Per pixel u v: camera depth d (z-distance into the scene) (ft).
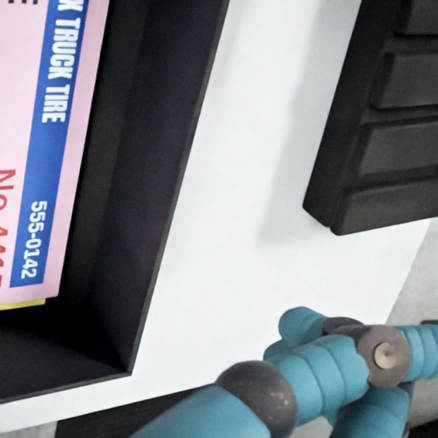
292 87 1.459
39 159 1.213
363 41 1.428
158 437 0.569
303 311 0.837
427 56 1.419
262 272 1.715
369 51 1.419
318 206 1.603
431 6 1.350
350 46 1.458
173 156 1.168
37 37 1.101
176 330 1.671
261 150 1.507
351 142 1.497
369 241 1.862
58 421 6.849
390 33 1.383
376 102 1.428
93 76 1.182
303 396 0.617
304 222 1.696
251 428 0.582
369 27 1.411
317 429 9.425
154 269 1.246
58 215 1.292
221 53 1.330
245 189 1.543
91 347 1.387
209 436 0.567
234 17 1.303
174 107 1.153
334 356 0.639
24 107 1.150
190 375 1.785
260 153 1.510
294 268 1.767
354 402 0.695
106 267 1.380
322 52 1.450
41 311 1.421
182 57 1.124
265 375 0.610
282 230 1.672
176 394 7.533
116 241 1.341
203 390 0.610
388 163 1.528
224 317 1.733
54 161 1.230
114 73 1.226
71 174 1.260
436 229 8.356
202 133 1.406
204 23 1.073
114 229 1.343
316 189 1.600
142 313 1.289
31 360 1.322
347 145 1.505
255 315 1.788
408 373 0.674
